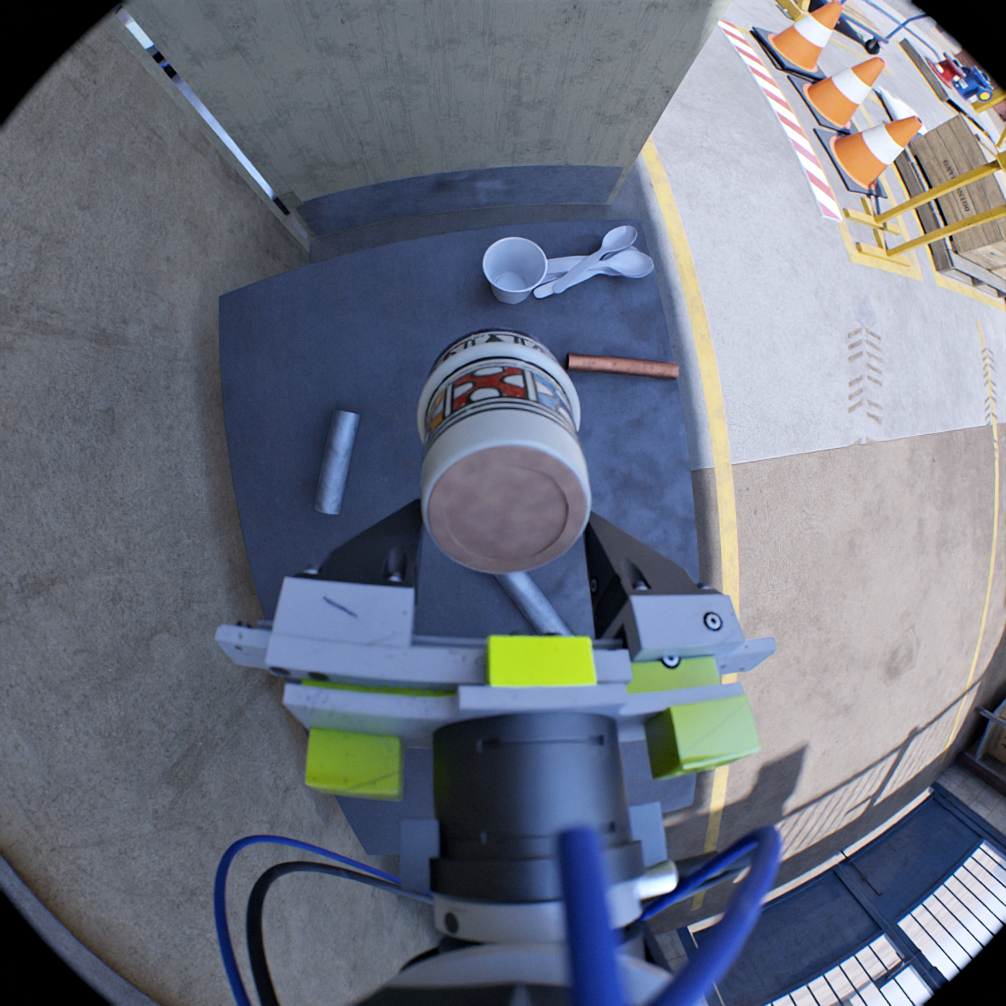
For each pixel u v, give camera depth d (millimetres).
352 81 460
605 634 164
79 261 242
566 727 104
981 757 1488
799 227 1124
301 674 111
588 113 644
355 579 135
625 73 506
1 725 121
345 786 108
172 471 456
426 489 156
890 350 1203
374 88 495
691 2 289
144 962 113
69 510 264
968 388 1264
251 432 505
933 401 1249
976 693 1551
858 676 1358
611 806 94
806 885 1466
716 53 997
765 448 1203
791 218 1118
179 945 172
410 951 670
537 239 503
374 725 113
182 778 331
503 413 158
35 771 137
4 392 171
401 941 659
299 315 492
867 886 1217
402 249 492
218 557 545
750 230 1117
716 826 1390
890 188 1119
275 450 511
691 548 566
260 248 723
